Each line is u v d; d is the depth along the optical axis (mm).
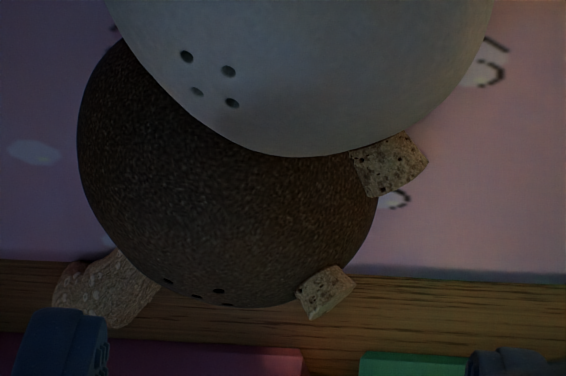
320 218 281
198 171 270
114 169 278
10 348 482
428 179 357
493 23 295
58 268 435
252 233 275
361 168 244
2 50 328
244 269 281
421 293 418
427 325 439
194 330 466
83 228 406
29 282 447
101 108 281
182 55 222
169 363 470
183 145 270
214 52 217
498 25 295
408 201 368
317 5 208
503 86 315
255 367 465
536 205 362
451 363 455
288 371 462
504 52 304
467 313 427
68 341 178
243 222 274
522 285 405
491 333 438
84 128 287
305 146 234
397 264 402
